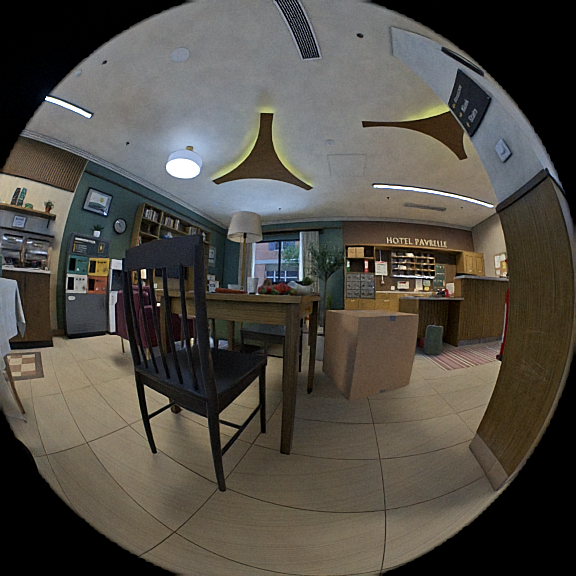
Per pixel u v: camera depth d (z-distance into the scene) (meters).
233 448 0.662
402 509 0.197
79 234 1.509
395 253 4.298
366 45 0.409
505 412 0.194
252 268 5.307
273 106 1.478
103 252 1.973
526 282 0.233
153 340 1.441
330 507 0.314
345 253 4.334
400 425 0.736
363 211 4.220
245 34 0.423
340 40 0.436
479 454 0.207
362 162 2.390
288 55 0.726
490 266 2.708
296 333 0.651
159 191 3.144
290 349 0.655
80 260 1.587
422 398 0.950
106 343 1.727
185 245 0.416
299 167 2.770
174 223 3.542
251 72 0.950
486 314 1.703
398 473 0.398
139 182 2.607
